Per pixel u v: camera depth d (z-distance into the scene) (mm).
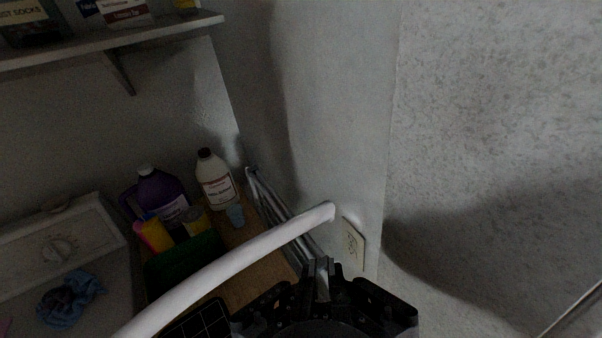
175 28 638
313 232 779
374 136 349
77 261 835
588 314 124
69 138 857
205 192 923
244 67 718
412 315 170
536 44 97
